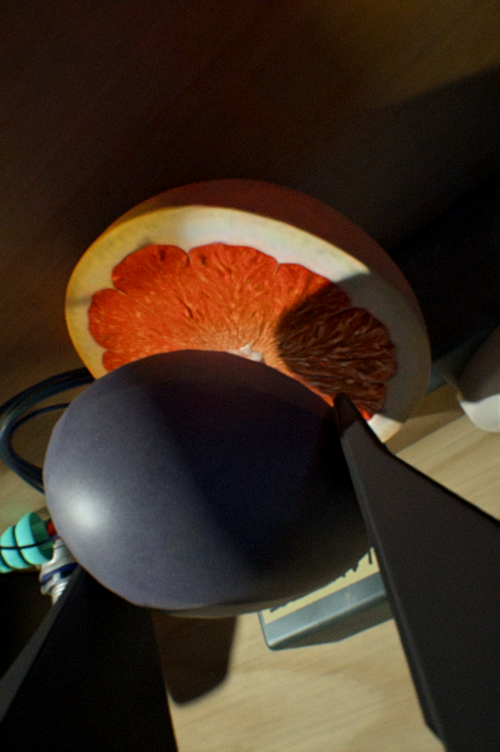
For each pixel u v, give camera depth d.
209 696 0.426
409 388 0.147
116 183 0.153
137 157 0.148
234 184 0.126
